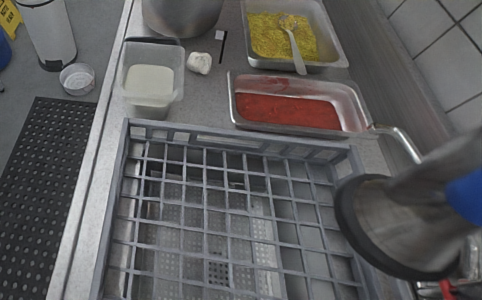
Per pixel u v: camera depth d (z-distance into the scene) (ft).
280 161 2.209
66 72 6.465
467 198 0.457
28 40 7.448
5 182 5.107
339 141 2.182
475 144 0.340
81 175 2.048
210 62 2.602
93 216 1.930
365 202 0.626
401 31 2.144
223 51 2.817
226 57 2.766
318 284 1.800
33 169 5.236
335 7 2.904
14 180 5.124
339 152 1.897
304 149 2.155
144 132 2.305
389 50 2.148
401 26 2.149
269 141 1.883
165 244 2.413
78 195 1.962
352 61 2.553
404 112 1.959
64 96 6.270
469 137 0.338
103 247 1.523
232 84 2.296
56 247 4.436
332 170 1.977
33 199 4.933
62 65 6.766
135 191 2.020
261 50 2.779
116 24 7.680
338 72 2.592
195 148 2.159
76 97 6.238
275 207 2.480
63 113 5.962
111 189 1.709
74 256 1.791
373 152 2.117
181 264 1.690
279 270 1.650
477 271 1.231
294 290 2.043
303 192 2.095
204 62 2.581
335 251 1.695
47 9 5.438
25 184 5.073
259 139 1.883
